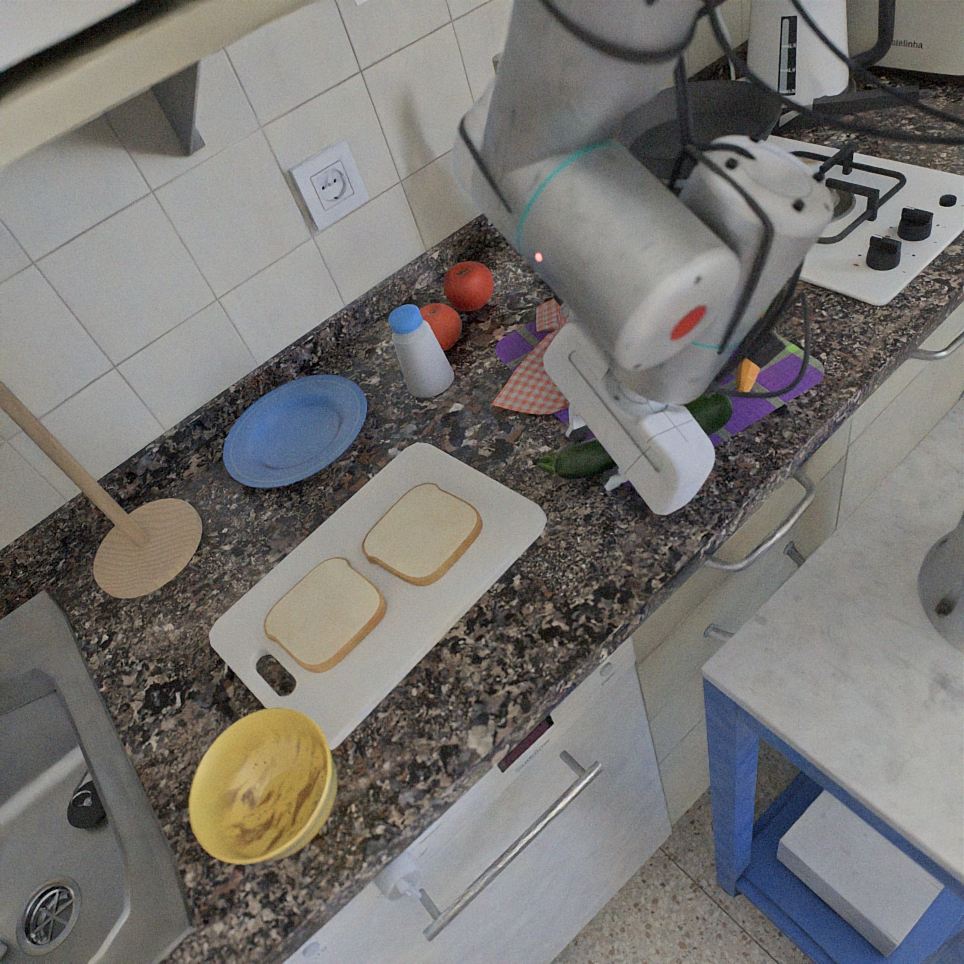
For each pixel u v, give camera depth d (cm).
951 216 88.2
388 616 70.6
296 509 85.3
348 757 63.3
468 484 79.1
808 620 66.5
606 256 45.0
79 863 79.9
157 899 58.8
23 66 45.3
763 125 103.9
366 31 87.6
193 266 88.2
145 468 94.6
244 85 81.9
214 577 81.6
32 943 75.1
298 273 97.4
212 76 79.4
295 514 84.8
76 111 40.4
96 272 81.5
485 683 64.7
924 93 91.1
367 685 66.2
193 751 67.6
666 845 133.7
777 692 63.0
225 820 59.9
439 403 90.9
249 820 60.5
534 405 85.7
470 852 75.6
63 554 91.2
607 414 68.6
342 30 85.8
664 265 43.4
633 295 44.2
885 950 100.3
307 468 86.7
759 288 50.6
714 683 66.1
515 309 99.6
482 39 97.7
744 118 107.5
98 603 83.8
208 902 58.0
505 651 66.2
